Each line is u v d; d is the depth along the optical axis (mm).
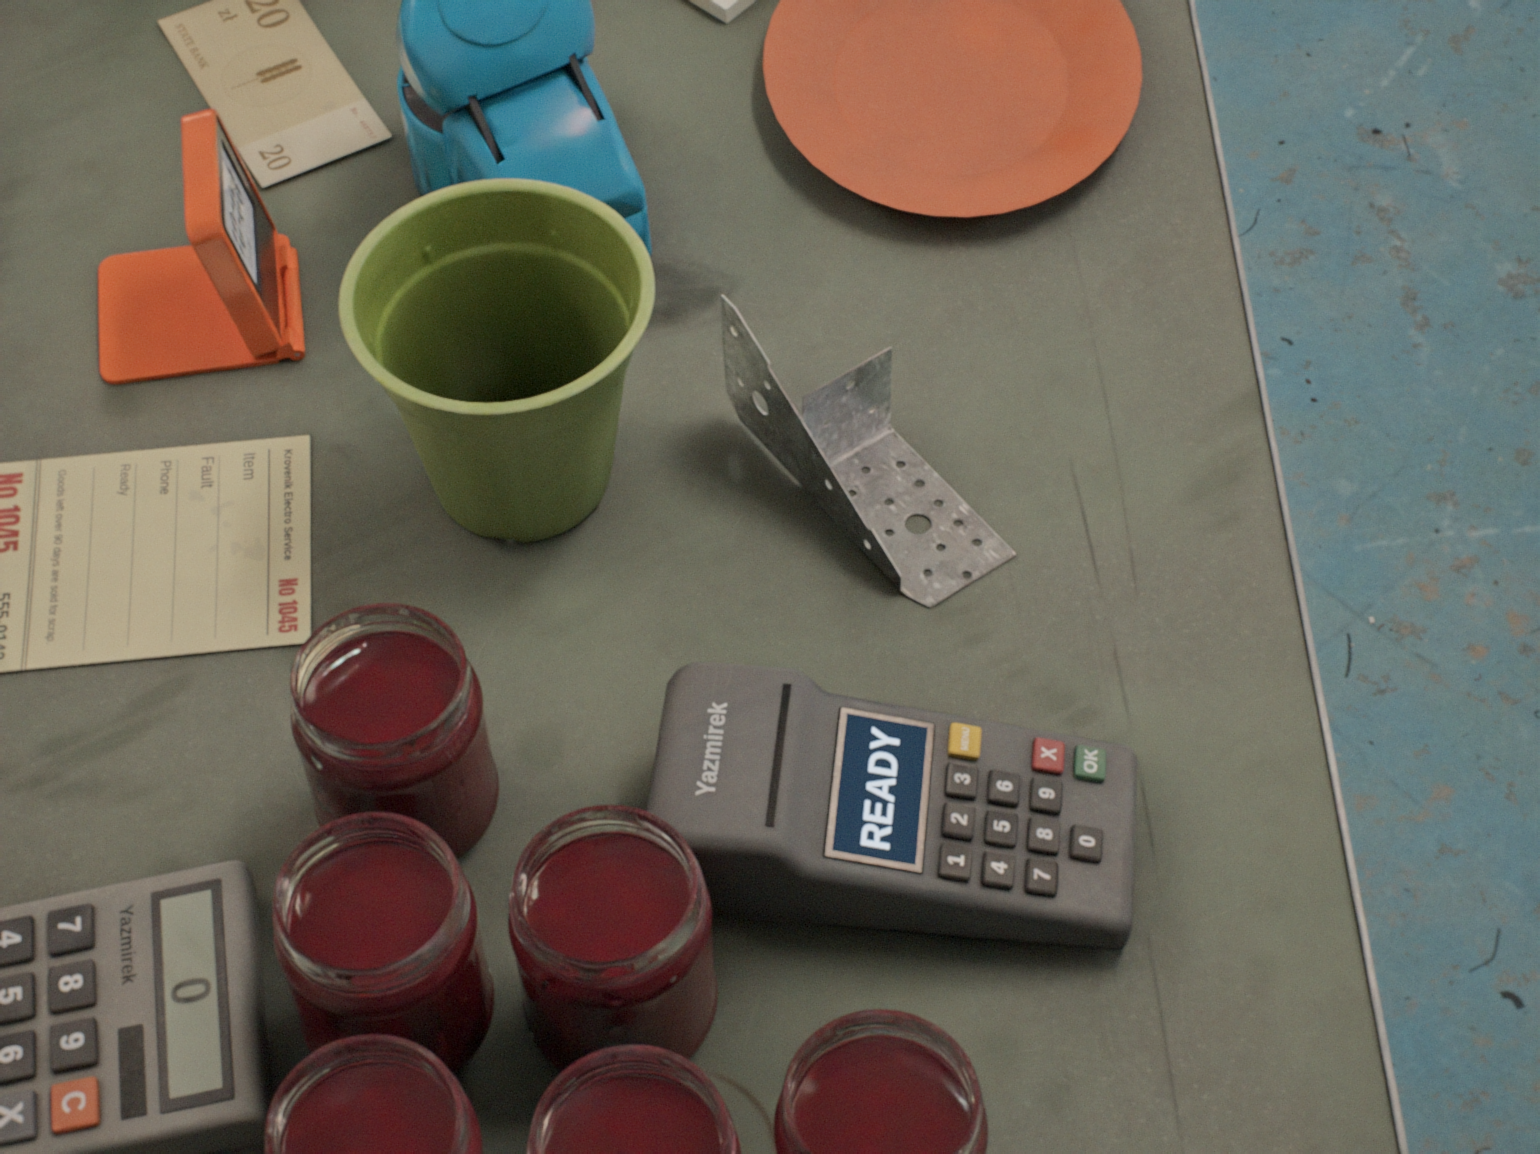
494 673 1060
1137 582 1079
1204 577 1080
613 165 1152
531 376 1126
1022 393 1139
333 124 1242
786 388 1143
